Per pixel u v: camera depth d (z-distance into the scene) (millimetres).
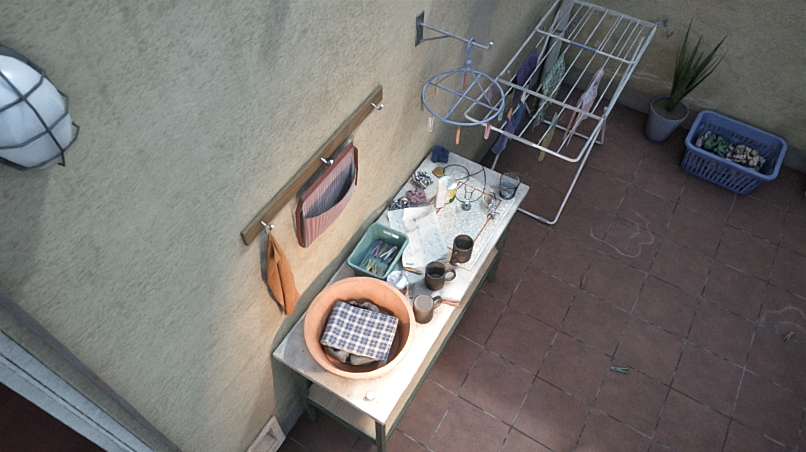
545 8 3472
